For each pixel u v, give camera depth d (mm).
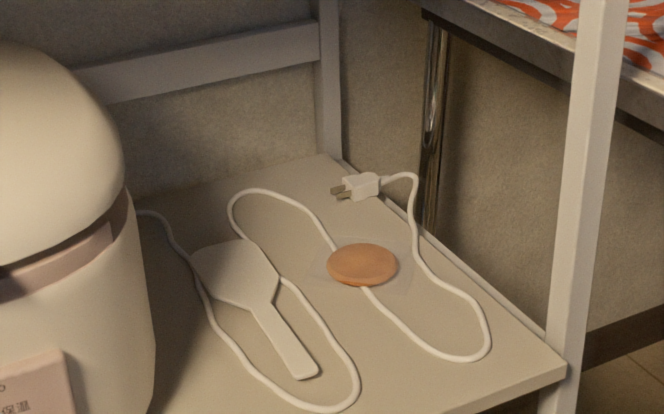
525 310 1328
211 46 910
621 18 587
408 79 1061
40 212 510
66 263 533
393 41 1029
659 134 699
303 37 951
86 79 868
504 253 1257
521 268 1286
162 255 845
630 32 725
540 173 1222
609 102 615
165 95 935
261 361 713
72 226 526
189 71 911
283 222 888
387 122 1074
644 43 703
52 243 518
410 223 871
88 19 867
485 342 716
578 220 653
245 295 770
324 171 974
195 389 687
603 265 1363
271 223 887
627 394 1405
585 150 626
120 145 586
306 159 999
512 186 1209
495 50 860
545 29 739
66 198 522
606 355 1461
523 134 1178
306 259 832
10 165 520
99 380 576
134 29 891
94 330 560
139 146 946
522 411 1380
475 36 883
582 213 651
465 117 1123
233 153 999
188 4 904
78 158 541
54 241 519
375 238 859
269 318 742
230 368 707
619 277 1393
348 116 1046
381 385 685
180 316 765
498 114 1145
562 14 766
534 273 1303
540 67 732
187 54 902
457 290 776
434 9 849
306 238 862
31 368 528
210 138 979
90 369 567
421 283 795
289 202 914
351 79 1026
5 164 521
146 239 869
